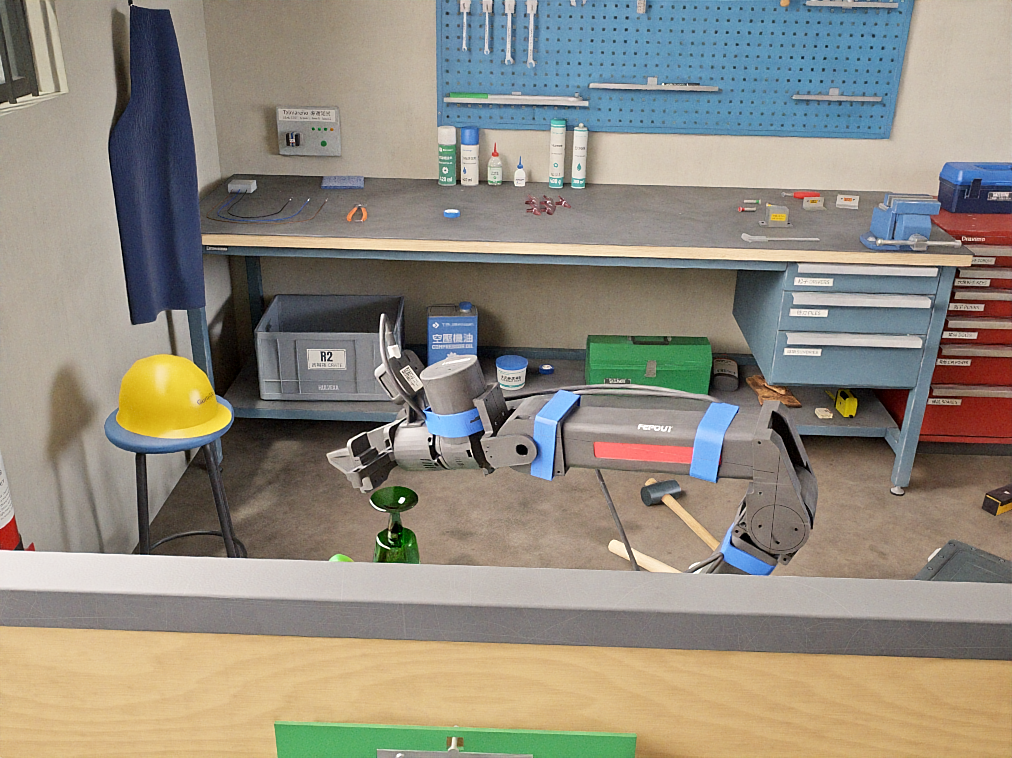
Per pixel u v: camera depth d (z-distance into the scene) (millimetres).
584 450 950
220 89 3460
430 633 597
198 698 634
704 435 900
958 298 3199
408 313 3798
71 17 2399
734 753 642
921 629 586
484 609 588
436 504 3147
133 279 2771
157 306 2900
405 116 3483
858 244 2930
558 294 3750
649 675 617
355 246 2914
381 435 1132
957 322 3234
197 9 3292
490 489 3238
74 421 2480
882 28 3299
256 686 629
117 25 2665
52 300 2346
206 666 623
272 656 618
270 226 2972
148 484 2985
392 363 1025
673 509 3096
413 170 3564
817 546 2976
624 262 2944
